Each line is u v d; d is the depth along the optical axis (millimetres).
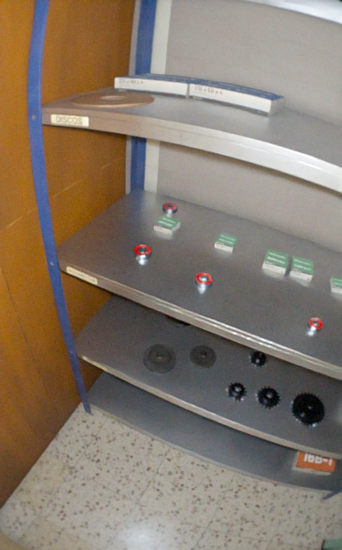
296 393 936
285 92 705
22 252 749
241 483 1120
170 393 923
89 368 1344
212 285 739
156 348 1025
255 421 862
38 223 769
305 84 663
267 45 635
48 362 1021
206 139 447
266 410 890
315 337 637
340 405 895
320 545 806
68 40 563
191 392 930
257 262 818
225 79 755
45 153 696
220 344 1076
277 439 824
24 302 817
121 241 843
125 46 765
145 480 1121
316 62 602
